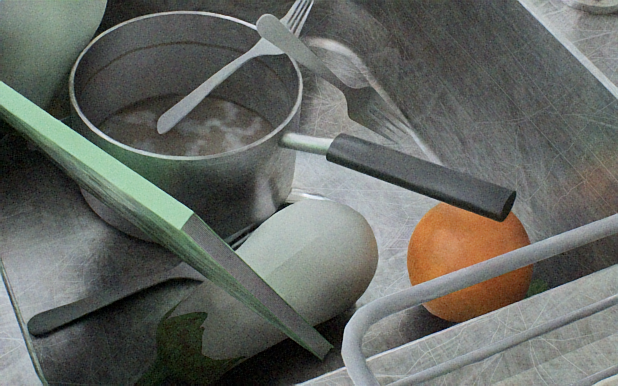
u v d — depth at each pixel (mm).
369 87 820
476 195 645
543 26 687
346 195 789
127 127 811
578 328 499
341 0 901
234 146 809
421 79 830
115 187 494
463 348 481
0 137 774
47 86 745
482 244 656
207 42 813
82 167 529
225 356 628
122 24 776
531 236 739
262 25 745
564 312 503
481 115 767
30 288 692
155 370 630
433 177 658
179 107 805
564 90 680
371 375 320
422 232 679
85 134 701
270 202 748
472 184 651
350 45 917
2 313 467
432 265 663
